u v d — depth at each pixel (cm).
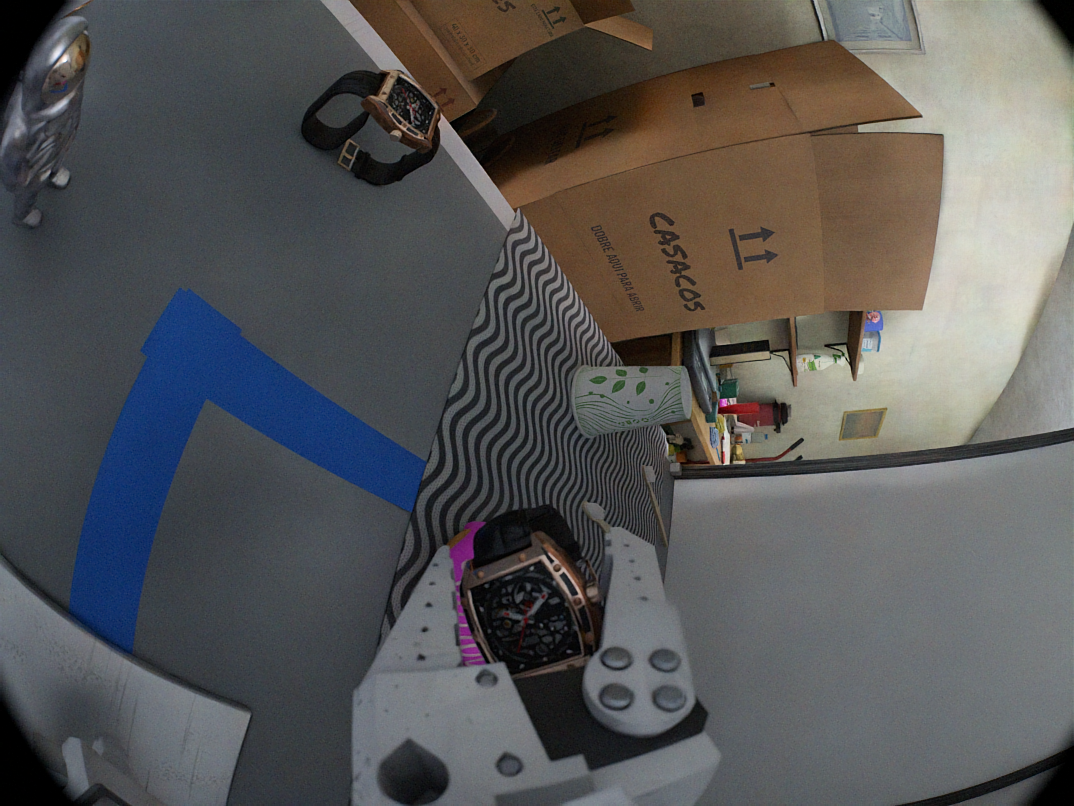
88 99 6.5
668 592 67.4
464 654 22.5
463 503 28.4
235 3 12.0
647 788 5.2
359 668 19.2
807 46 78.6
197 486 13.7
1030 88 42.2
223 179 14.7
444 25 66.2
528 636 11.7
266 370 17.3
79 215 8.2
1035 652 25.0
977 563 41.0
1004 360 156.4
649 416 40.9
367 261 23.0
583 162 92.0
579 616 11.1
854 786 33.4
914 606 44.7
